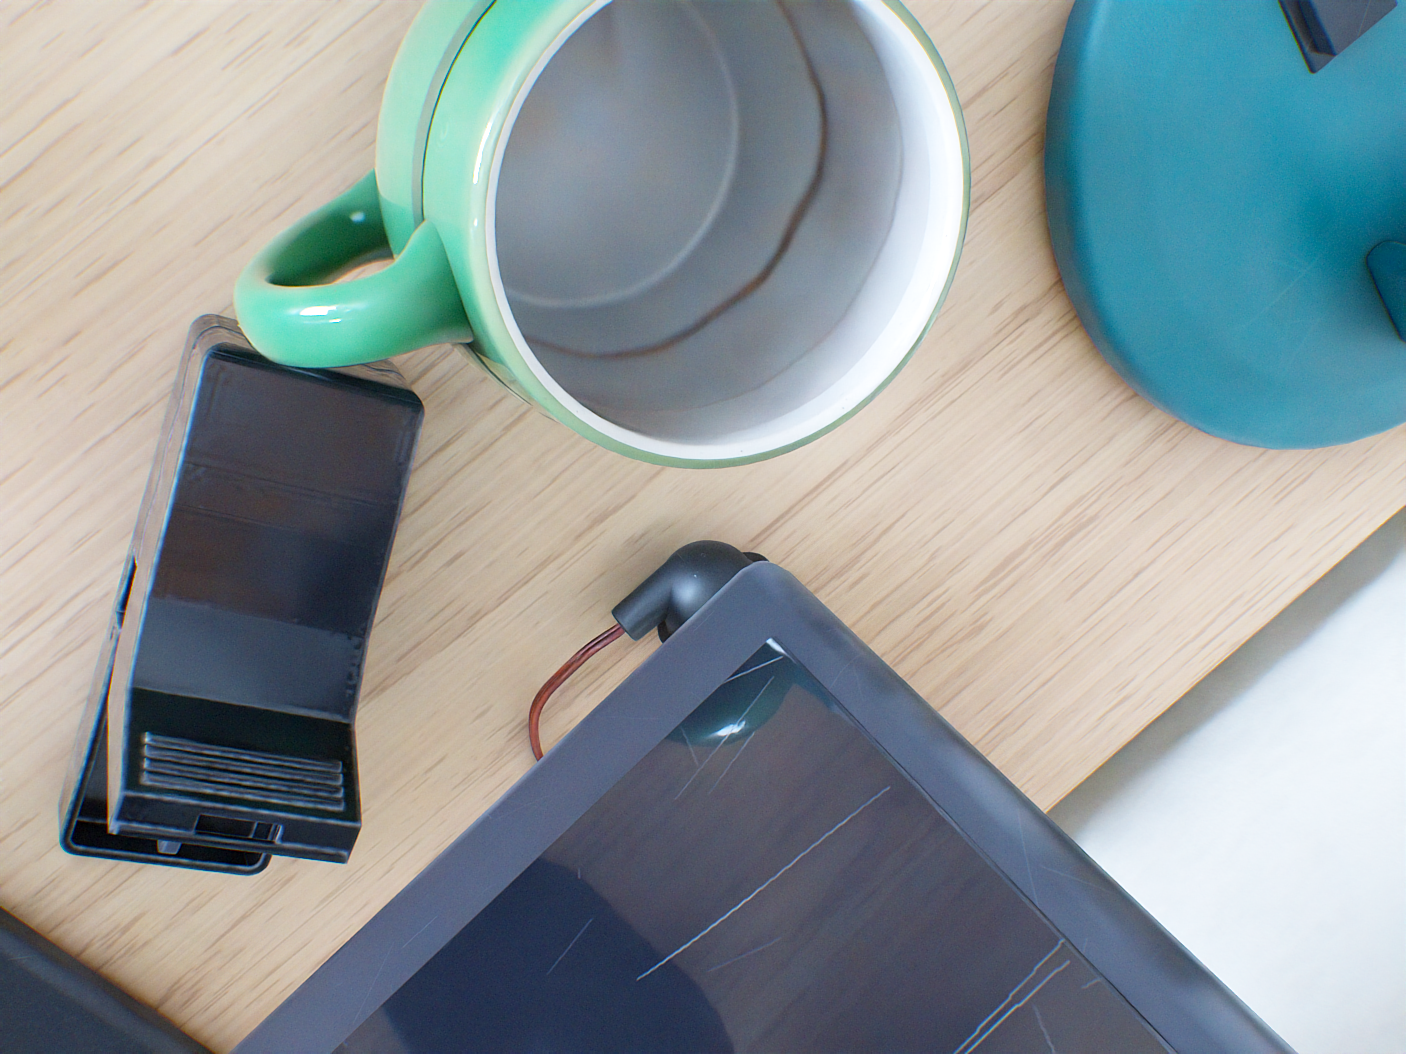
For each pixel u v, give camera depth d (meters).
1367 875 0.398
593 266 0.337
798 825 0.209
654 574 0.358
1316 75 0.363
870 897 0.195
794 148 0.324
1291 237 0.376
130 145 0.306
